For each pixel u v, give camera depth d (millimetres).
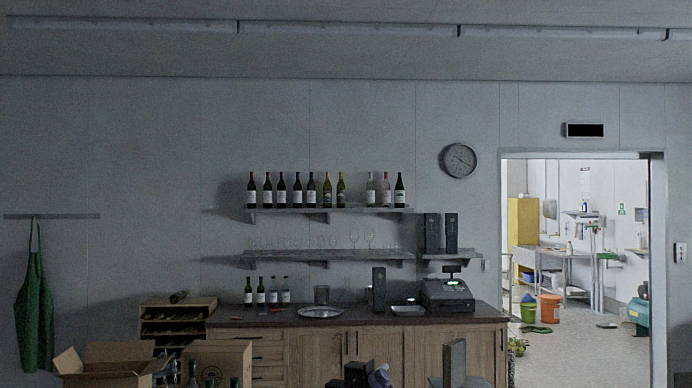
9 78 4205
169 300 4110
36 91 4217
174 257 4275
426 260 4404
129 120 4263
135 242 4255
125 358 1983
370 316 3798
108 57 3693
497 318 3761
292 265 4338
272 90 4343
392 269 4393
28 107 4212
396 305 4177
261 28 2925
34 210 4206
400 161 4408
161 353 3932
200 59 3754
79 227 4227
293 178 4346
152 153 4273
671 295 4553
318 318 3716
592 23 2995
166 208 4275
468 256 4207
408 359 3756
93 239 4234
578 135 4471
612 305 7809
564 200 9328
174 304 3956
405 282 4399
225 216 4306
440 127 4434
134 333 4246
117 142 4255
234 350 2107
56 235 4215
